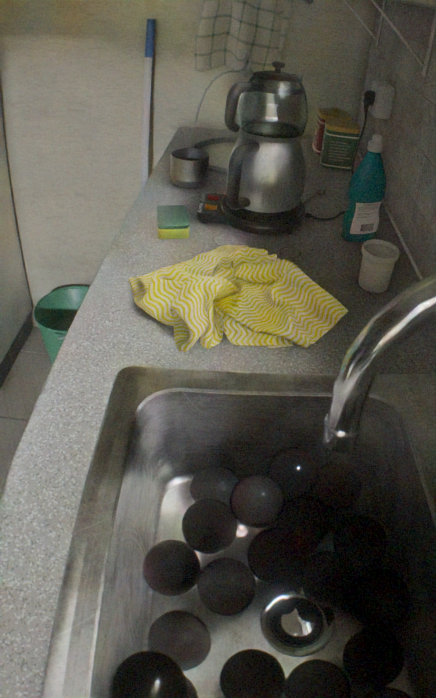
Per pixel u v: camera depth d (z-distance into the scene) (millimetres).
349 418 288
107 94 1431
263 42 1354
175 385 580
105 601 343
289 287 765
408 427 586
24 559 344
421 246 926
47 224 1604
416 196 974
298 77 904
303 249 943
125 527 438
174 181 1098
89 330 636
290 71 1496
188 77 1452
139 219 938
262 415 614
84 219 1620
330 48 1479
